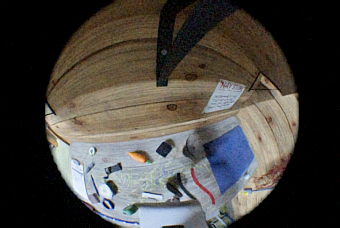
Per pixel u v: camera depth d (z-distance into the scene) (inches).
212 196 7.59
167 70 4.42
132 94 7.53
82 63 2.37
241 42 3.06
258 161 11.25
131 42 3.74
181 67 6.65
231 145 16.28
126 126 11.83
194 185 10.19
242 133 18.73
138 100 8.45
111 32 2.04
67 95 2.84
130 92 7.25
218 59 6.35
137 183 9.38
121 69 5.03
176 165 13.14
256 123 15.50
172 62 3.35
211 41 4.55
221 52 5.59
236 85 10.64
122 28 2.22
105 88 5.65
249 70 8.08
